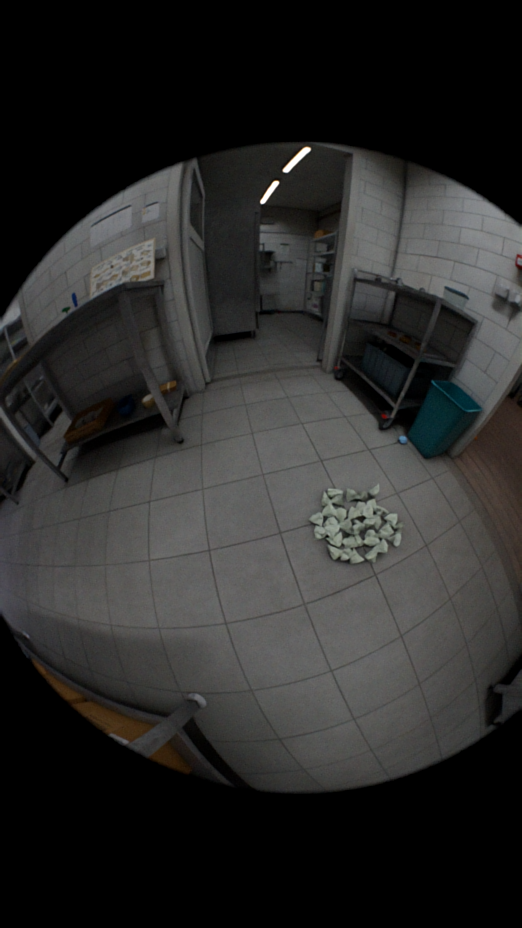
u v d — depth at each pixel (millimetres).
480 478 967
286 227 1859
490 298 382
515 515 788
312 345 2024
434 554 690
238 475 895
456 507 835
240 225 838
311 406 1244
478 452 1123
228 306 1675
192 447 988
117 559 576
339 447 1035
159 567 602
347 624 536
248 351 1838
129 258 317
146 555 620
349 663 440
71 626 262
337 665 436
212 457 951
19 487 569
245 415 1159
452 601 546
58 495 678
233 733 190
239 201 533
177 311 786
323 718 276
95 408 919
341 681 391
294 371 1549
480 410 713
